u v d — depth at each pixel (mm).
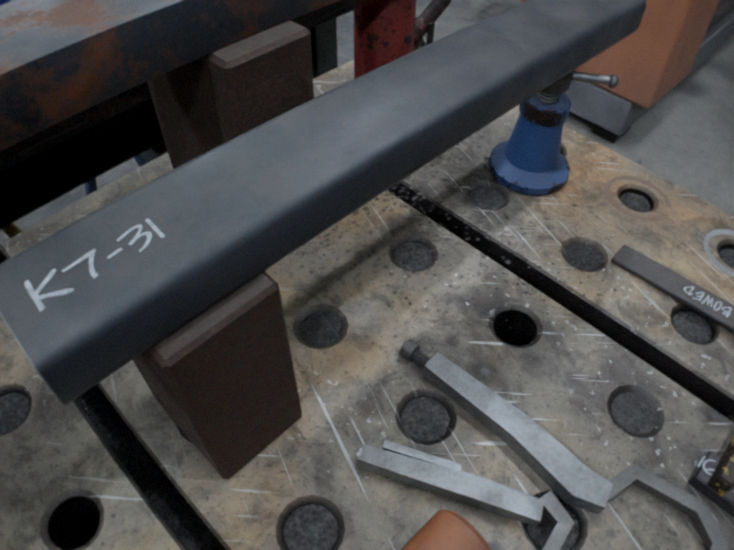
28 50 344
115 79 387
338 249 572
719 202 1854
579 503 401
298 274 549
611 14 505
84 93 375
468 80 405
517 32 464
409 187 640
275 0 452
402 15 617
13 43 351
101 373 266
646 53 1735
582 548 387
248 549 382
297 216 316
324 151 341
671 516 401
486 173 657
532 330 530
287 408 420
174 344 293
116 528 387
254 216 301
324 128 357
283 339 360
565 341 505
